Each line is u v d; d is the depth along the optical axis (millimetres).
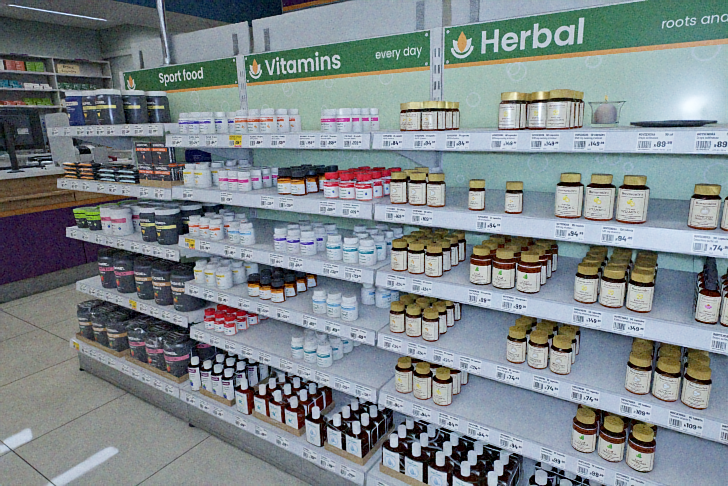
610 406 1050
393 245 1309
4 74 6402
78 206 3776
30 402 2173
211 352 2068
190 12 4404
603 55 1253
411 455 1359
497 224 1103
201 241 1740
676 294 1096
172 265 2009
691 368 978
